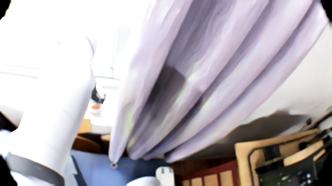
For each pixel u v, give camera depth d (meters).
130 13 0.426
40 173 0.067
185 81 0.194
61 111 0.110
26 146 0.071
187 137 0.319
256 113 0.699
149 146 0.382
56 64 0.132
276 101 0.617
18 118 0.644
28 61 0.507
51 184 0.074
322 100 0.730
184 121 0.301
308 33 0.127
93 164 0.626
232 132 0.901
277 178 0.378
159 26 0.119
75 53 0.164
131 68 0.162
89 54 0.209
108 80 0.658
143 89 0.179
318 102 0.743
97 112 0.599
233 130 0.869
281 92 0.553
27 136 0.076
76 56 0.160
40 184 0.064
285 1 0.103
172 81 0.229
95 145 0.768
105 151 0.958
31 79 0.573
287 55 0.166
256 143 0.591
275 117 0.799
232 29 0.126
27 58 0.504
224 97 0.211
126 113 0.223
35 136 0.081
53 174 0.079
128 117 0.230
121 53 0.553
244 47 0.164
